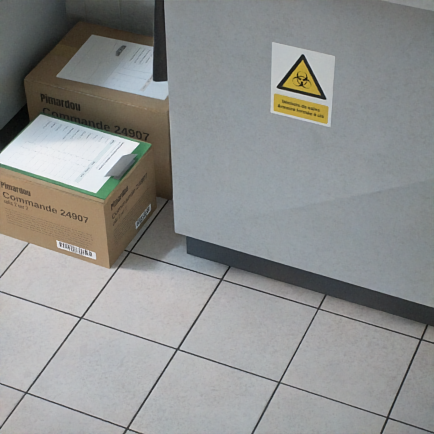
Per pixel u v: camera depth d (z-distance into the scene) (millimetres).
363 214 2442
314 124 2346
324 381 2529
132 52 3011
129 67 2959
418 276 2486
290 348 2603
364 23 2149
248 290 2744
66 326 2665
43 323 2673
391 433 2419
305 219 2520
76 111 2932
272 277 2767
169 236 2892
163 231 2907
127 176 2756
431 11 2075
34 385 2532
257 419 2452
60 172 2749
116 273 2795
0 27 2899
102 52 3013
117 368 2566
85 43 3047
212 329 2651
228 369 2559
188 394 2507
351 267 2552
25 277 2789
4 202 2823
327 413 2462
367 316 2674
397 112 2243
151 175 2883
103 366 2571
